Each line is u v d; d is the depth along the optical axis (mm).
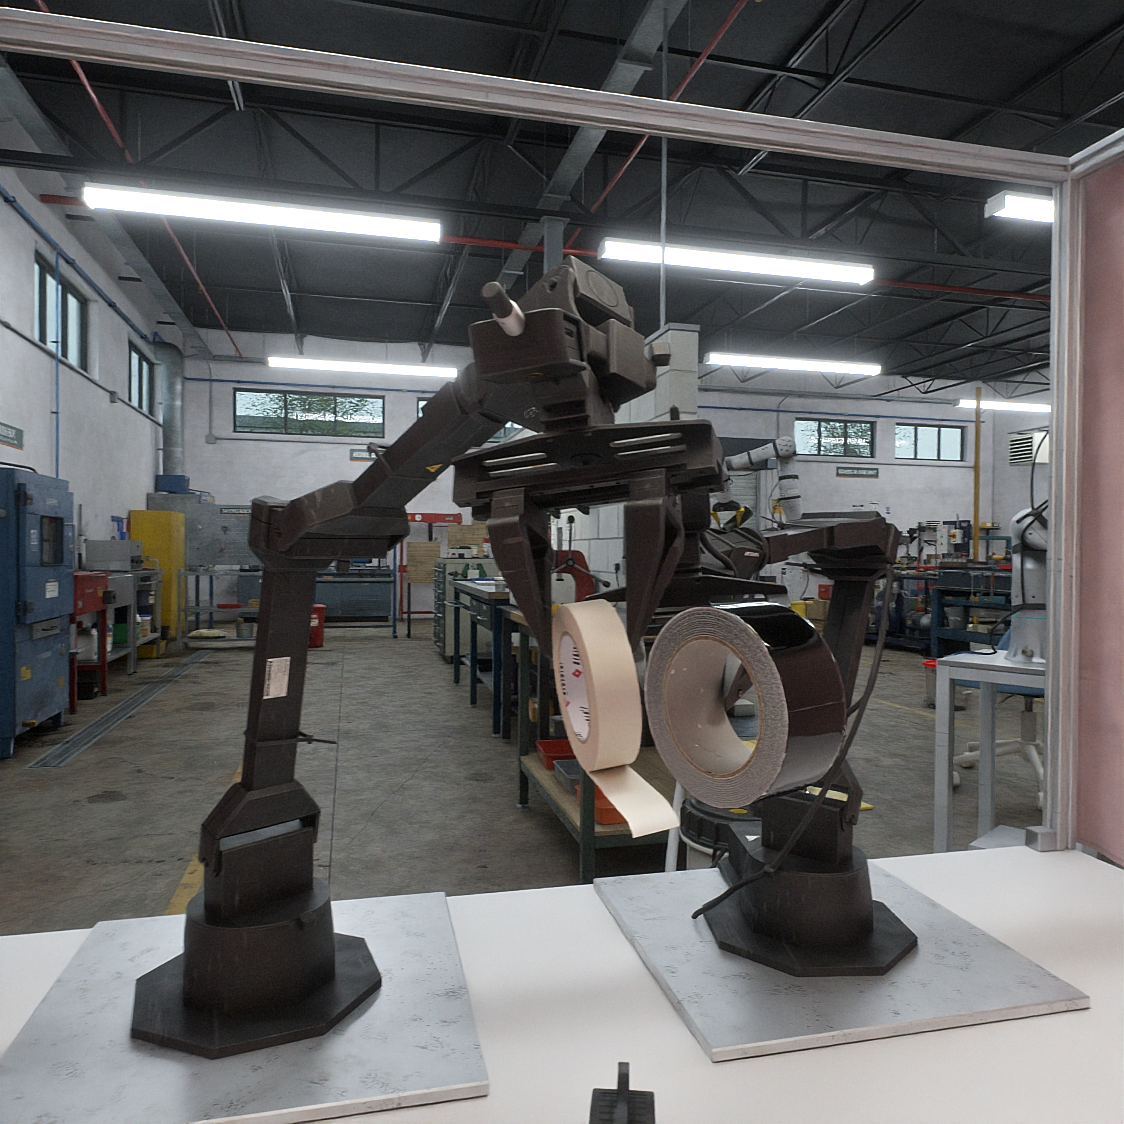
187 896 2762
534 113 1009
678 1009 758
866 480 15967
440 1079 644
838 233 8941
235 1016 709
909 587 13265
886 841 3344
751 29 5437
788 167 7263
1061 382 1180
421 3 5196
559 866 3052
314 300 11506
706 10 5221
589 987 803
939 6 5227
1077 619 1184
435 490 13947
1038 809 3779
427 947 857
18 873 2947
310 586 745
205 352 12230
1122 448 1131
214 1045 670
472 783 4126
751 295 10318
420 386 13858
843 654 942
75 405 7907
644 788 425
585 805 2703
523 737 3711
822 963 811
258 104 6201
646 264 8655
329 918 774
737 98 6320
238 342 13148
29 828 3417
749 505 15330
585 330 468
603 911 973
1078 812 1216
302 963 735
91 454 8401
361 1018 726
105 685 6466
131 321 9647
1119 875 1094
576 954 869
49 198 6862
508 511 471
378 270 10141
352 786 4057
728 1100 640
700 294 11114
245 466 13203
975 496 13451
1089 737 1197
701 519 620
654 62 5812
